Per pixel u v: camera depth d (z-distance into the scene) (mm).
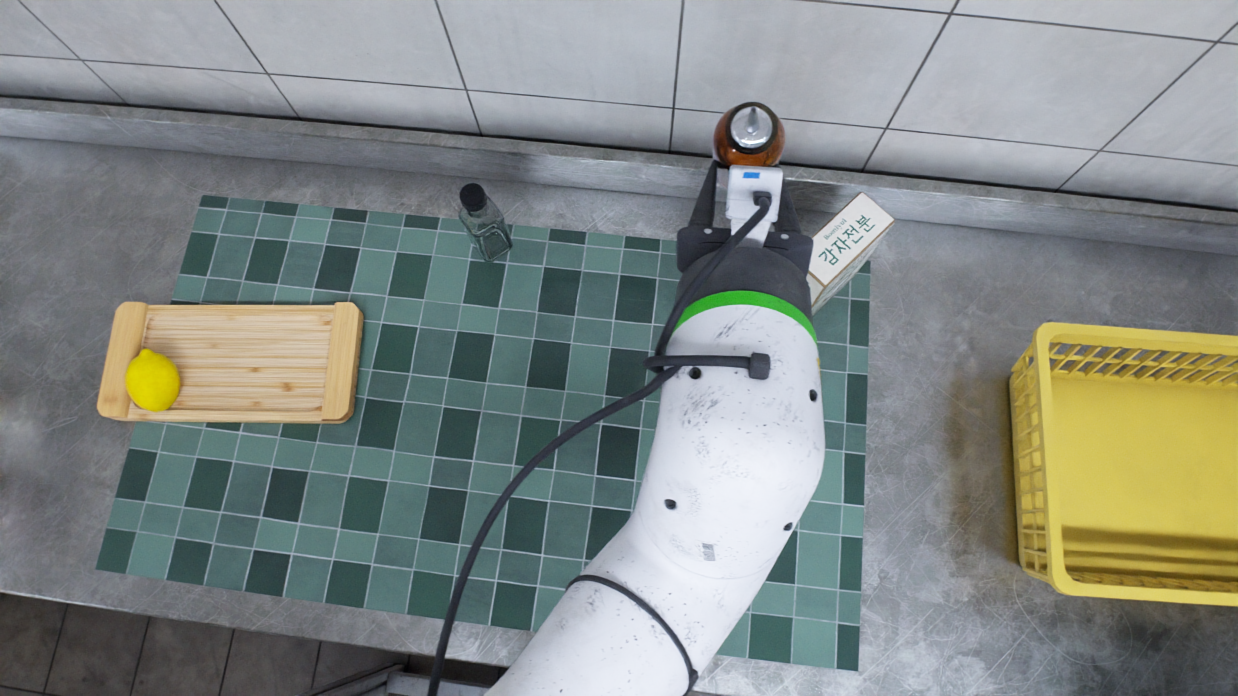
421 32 846
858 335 997
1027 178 978
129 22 884
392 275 1035
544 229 1050
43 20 896
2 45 956
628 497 945
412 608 913
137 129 1048
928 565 914
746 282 526
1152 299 1003
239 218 1065
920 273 1020
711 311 511
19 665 1700
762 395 451
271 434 977
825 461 952
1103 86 792
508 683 466
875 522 930
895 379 980
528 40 838
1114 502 925
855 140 946
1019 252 1026
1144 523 917
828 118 910
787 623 899
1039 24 721
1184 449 941
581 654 469
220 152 1087
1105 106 822
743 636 896
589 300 1019
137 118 1024
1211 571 899
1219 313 995
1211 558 903
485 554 929
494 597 915
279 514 948
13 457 976
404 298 1026
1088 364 980
